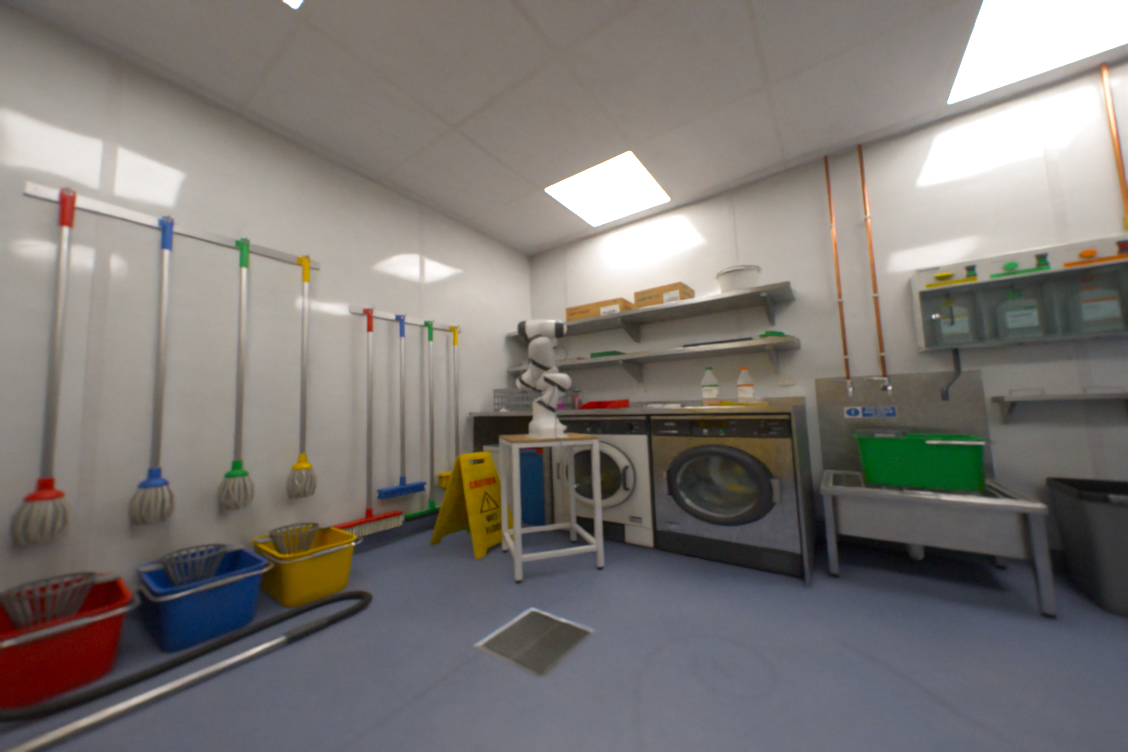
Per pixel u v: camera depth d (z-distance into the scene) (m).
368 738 0.798
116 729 0.835
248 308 1.616
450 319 2.469
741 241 2.224
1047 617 1.185
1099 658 0.995
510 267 2.979
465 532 2.157
